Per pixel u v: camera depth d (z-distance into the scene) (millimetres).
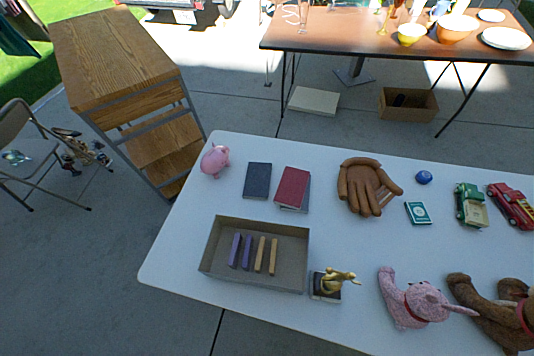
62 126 2357
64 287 1452
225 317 1303
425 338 628
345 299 689
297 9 1943
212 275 681
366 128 2097
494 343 615
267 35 1704
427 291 534
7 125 1293
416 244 770
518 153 1841
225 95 2507
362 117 2184
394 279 679
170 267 772
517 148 1870
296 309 681
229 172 989
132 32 1297
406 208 840
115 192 1846
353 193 850
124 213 1730
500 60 1348
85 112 974
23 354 1264
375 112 2229
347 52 1508
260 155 1034
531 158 1807
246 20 3600
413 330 639
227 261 770
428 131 2032
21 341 1300
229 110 2355
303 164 991
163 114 1649
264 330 1258
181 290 729
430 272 719
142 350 1241
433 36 1545
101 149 2137
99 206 1779
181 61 2986
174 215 885
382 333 638
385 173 879
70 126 2351
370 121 2147
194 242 818
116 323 1321
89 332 1305
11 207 1821
